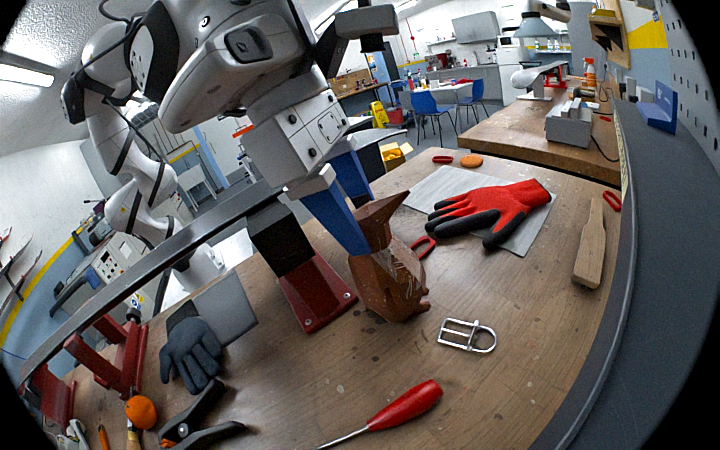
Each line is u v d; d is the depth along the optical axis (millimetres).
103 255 1229
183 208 2861
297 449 141
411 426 144
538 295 203
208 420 172
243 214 268
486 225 323
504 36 2886
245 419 177
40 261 699
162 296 1963
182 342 276
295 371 231
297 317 293
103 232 1412
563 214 277
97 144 302
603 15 263
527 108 757
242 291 387
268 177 142
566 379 108
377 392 186
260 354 262
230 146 4637
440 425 135
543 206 309
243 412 186
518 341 173
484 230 325
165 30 96
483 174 456
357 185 221
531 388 124
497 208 316
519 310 201
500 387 142
